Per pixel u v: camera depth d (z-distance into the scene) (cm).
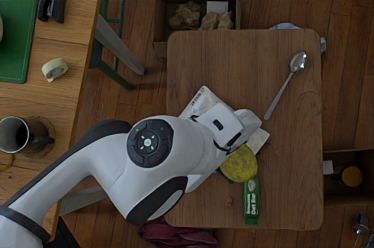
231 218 91.0
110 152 58.0
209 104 90.1
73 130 89.4
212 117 63.6
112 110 164.4
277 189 90.6
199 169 60.4
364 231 137.1
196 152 55.1
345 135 154.4
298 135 91.3
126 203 55.4
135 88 164.3
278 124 92.0
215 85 94.3
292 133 91.5
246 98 93.3
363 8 158.4
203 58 95.2
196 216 91.8
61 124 88.9
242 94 93.5
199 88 94.6
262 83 93.3
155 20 143.2
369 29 157.4
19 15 91.8
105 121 61.4
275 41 93.9
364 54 156.6
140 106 163.4
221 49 95.0
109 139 59.1
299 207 89.8
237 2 139.4
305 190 90.0
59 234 139.3
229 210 91.2
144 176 52.3
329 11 159.6
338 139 154.5
